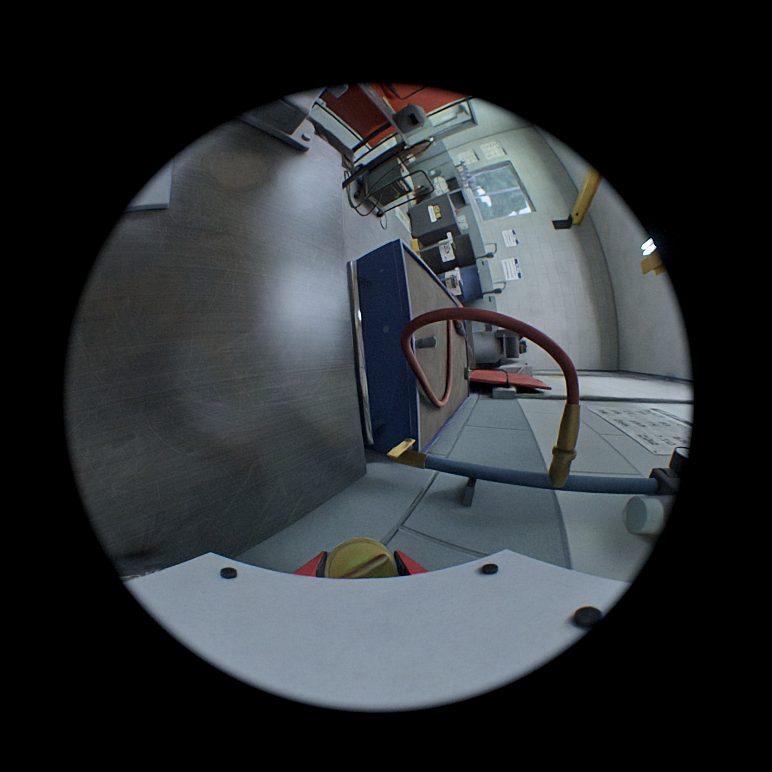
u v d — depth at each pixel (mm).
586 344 1668
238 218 111
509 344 1948
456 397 634
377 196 1339
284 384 191
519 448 315
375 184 1111
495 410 606
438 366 446
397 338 317
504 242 2045
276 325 177
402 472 311
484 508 189
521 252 1934
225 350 135
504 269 2214
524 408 574
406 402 332
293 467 200
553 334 2001
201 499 110
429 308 398
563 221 1249
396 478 294
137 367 70
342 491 268
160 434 87
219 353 131
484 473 197
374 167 1209
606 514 93
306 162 146
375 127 670
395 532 179
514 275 2143
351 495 257
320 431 235
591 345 1613
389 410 361
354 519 206
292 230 169
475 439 400
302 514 205
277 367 183
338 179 207
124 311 53
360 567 88
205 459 120
